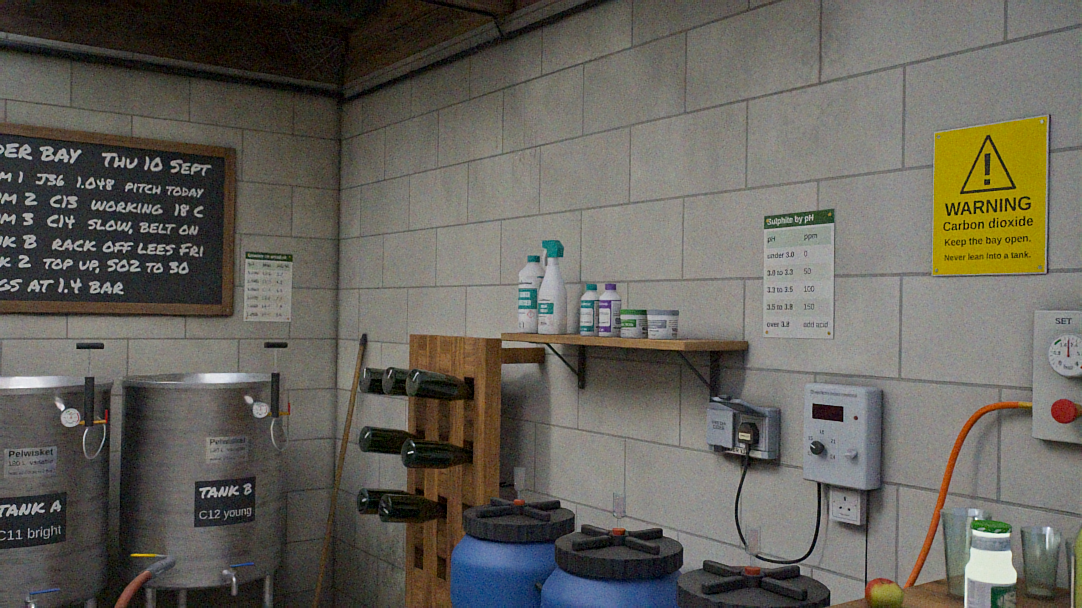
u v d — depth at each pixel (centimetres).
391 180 409.2
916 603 171.1
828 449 220.2
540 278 293.5
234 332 423.8
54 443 316.5
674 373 269.6
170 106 407.8
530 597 266.2
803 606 199.0
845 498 220.5
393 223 407.1
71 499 321.3
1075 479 182.2
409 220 395.8
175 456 342.6
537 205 323.6
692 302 264.4
